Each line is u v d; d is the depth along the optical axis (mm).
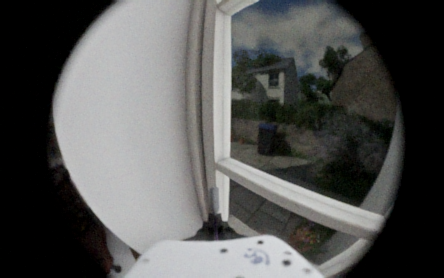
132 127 159
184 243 51
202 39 160
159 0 80
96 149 109
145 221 199
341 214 64
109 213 126
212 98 175
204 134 217
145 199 198
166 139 218
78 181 76
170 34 146
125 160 158
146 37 116
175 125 227
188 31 168
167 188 241
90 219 165
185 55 191
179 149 247
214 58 151
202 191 269
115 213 138
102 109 107
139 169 183
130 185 169
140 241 182
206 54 160
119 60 101
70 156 64
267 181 151
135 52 116
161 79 175
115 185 143
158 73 166
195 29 146
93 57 59
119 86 120
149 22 101
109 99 113
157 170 215
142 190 192
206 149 224
